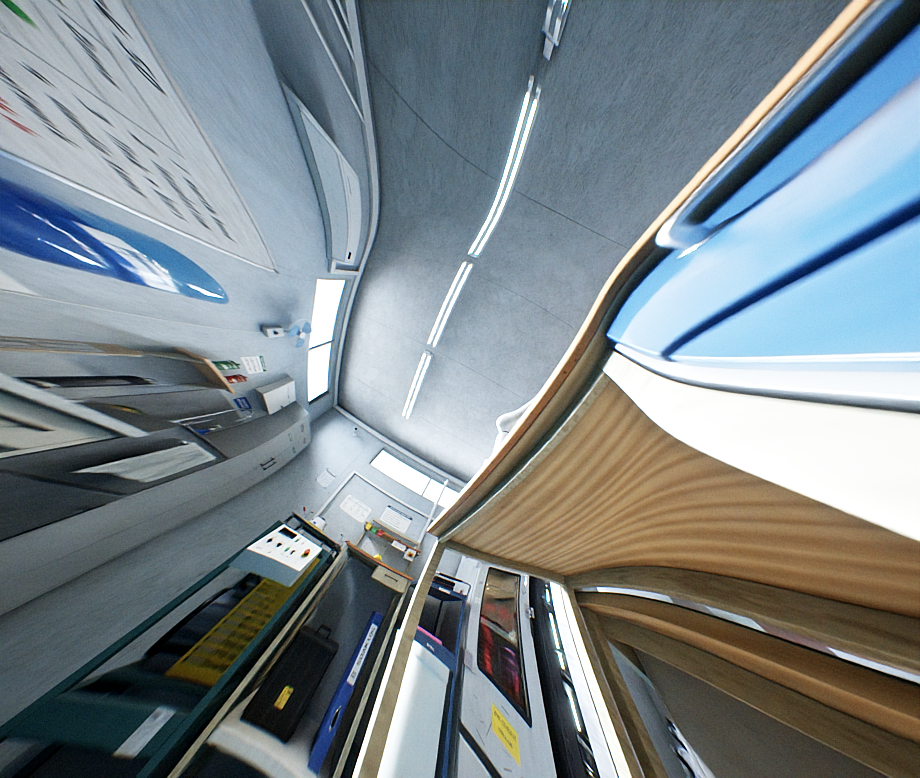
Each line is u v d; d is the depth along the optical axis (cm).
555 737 123.6
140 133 102.3
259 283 134.1
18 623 133.2
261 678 125.4
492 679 118.2
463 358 261.1
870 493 7.0
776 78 121.2
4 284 98.4
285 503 186.6
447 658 113.9
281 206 129.8
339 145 145.5
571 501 42.2
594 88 127.6
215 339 131.4
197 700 123.9
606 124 129.7
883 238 9.6
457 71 139.2
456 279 208.6
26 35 91.6
